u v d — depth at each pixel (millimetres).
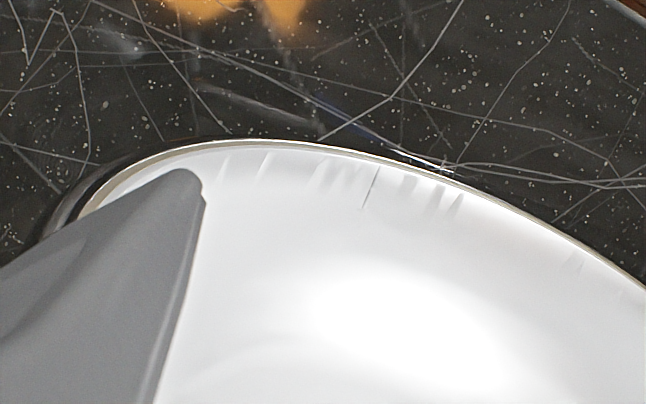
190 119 118
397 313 118
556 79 117
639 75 117
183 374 97
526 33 116
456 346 118
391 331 117
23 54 115
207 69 116
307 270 114
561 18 115
